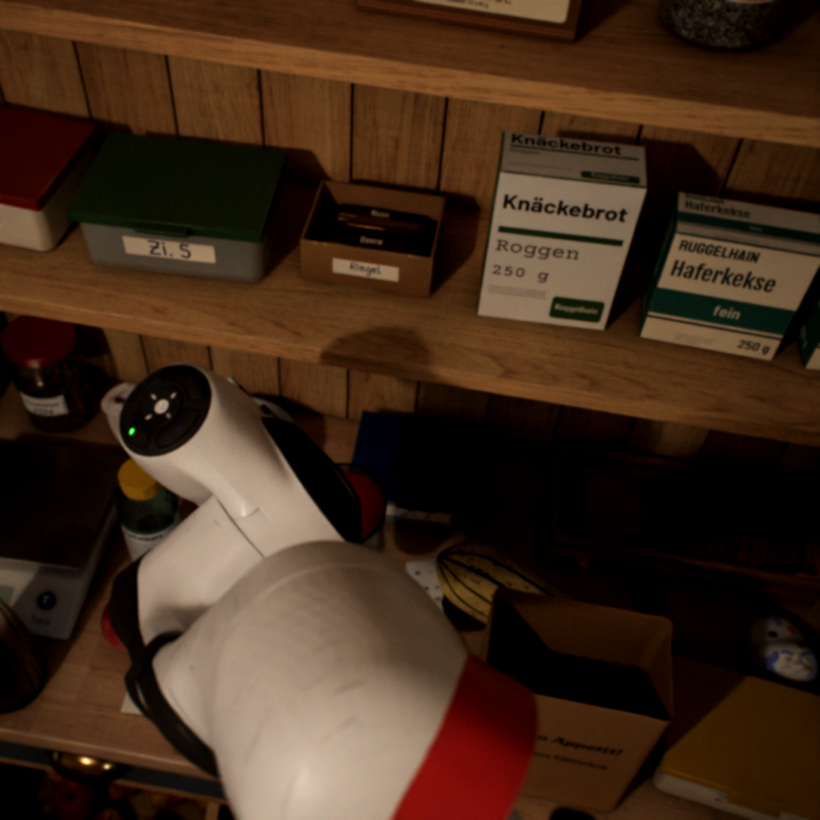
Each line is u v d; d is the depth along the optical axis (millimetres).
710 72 678
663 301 891
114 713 1070
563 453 1267
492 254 879
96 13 685
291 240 998
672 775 997
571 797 1018
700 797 1025
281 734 317
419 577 1096
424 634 357
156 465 624
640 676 1001
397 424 1271
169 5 699
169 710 461
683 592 1209
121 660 1111
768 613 1197
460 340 915
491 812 308
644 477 1324
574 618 943
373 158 1026
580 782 984
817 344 890
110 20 683
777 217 852
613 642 964
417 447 1247
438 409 1313
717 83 669
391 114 982
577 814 333
